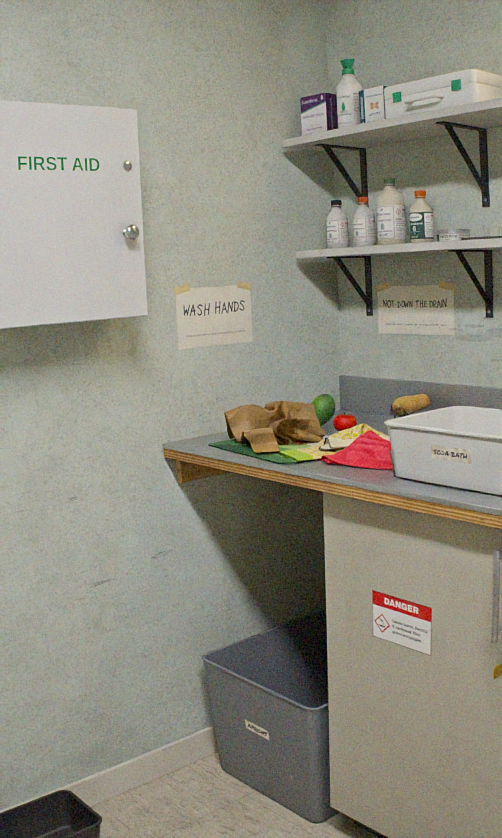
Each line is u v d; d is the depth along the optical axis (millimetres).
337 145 2256
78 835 1810
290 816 2002
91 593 2040
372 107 2085
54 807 1961
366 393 2436
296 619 2407
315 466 1791
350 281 2342
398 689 1679
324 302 2455
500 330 2084
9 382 1861
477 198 2077
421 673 1626
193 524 2221
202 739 2286
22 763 1946
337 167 2276
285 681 2384
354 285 2353
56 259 1744
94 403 2004
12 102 1643
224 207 2197
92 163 1775
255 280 2284
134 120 1830
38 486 1927
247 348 2287
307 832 1932
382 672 1707
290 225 2347
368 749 1767
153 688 2181
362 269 2403
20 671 1929
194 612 2247
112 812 2042
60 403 1947
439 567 1561
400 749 1694
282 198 2321
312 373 2448
